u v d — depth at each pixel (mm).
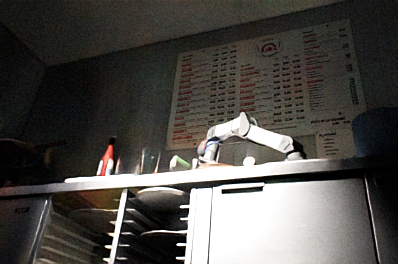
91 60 3255
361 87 2162
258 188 1242
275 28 2664
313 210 1117
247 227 1163
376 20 2383
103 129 2761
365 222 1048
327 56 2361
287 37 2563
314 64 2365
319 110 2183
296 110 2238
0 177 2824
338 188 1124
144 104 2742
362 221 1053
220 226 1196
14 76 3061
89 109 2932
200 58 2763
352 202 1089
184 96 2624
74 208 1641
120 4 2740
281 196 1175
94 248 1740
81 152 2720
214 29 2884
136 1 2704
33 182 2738
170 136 2483
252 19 2768
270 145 1442
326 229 1076
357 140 1251
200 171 1303
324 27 2492
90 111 2916
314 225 1094
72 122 2925
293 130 2176
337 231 1063
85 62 3271
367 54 2277
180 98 2628
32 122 3105
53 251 1483
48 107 3132
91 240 1729
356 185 1109
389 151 1139
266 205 1177
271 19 2725
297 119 2204
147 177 1371
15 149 2693
